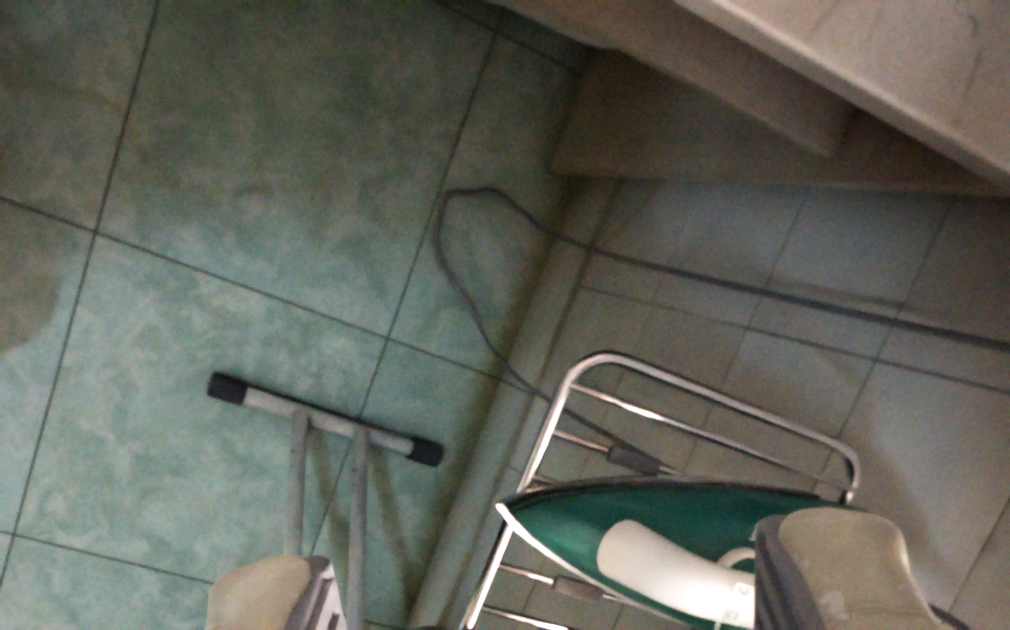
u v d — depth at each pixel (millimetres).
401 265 1465
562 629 757
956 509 839
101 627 1534
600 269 1400
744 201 1161
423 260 1472
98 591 1512
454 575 1563
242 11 1294
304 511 1559
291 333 1456
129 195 1333
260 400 1450
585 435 1345
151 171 1330
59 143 1289
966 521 828
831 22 582
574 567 712
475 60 1394
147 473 1470
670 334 1230
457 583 1564
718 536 685
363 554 1417
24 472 1421
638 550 644
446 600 1570
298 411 1464
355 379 1507
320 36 1329
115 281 1366
